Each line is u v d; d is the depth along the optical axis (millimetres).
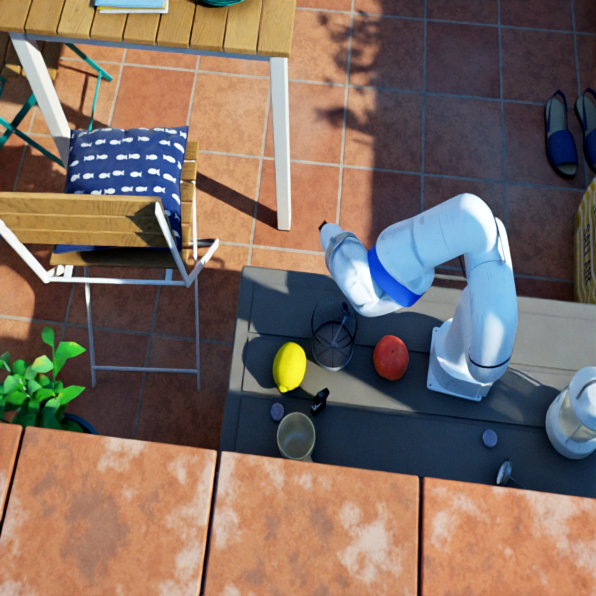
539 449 1565
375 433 1583
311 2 2806
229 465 1013
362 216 2434
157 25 1781
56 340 2274
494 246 1197
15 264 2380
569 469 1548
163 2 1782
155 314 2305
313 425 1592
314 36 2740
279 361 1580
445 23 2757
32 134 2581
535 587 946
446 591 946
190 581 954
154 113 2610
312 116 2596
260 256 2380
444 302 1705
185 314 2303
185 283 1806
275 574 956
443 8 2786
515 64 2676
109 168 1849
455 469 1551
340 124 2581
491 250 1198
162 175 1851
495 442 1562
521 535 972
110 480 1007
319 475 1006
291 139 2559
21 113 2242
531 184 2474
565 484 1535
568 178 2465
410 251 1200
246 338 1677
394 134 2561
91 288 2343
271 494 997
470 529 975
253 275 1739
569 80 2644
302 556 965
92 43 1855
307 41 2731
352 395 1617
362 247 1285
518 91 2628
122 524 984
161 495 998
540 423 1587
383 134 2562
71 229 1591
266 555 966
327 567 959
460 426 1587
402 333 1673
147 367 2236
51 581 957
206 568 964
